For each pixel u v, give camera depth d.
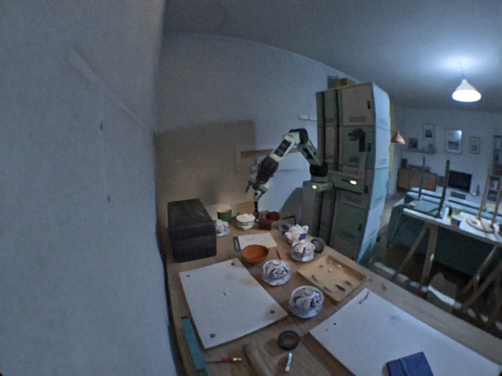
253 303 0.488
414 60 1.280
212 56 1.548
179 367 0.274
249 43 1.668
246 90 1.789
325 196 1.477
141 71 0.488
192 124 1.628
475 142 1.863
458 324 0.172
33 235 0.053
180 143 1.615
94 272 0.127
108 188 0.225
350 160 1.213
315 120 2.249
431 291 0.851
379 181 1.136
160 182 1.498
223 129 1.773
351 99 1.100
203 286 0.561
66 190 0.105
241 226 1.035
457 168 2.460
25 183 0.051
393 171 3.933
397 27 0.862
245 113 1.839
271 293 0.550
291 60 1.945
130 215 0.342
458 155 2.392
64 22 0.052
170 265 0.689
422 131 3.312
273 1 0.948
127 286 0.212
